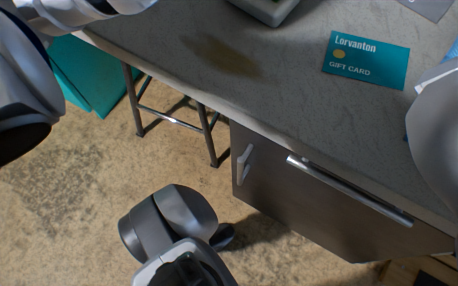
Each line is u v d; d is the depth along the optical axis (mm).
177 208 556
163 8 442
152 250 522
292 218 998
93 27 434
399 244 698
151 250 522
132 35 430
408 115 194
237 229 1234
